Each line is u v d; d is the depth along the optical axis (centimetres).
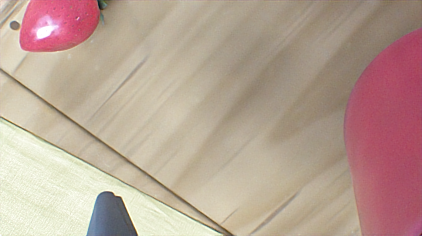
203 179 36.6
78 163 36.1
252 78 34.4
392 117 30.1
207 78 34.4
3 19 33.4
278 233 37.7
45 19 30.6
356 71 34.2
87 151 36.0
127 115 35.2
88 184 36.6
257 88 34.6
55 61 34.2
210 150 35.9
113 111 35.2
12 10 33.3
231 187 36.7
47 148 35.8
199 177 36.5
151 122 35.4
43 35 30.7
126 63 34.2
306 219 37.4
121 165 36.4
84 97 34.9
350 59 33.9
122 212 12.8
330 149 35.8
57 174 36.4
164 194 37.0
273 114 35.1
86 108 35.1
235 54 33.9
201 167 36.3
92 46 33.9
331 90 34.6
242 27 33.4
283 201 37.0
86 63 34.2
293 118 35.2
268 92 34.6
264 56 33.9
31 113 35.3
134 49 33.9
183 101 34.9
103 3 31.8
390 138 29.4
